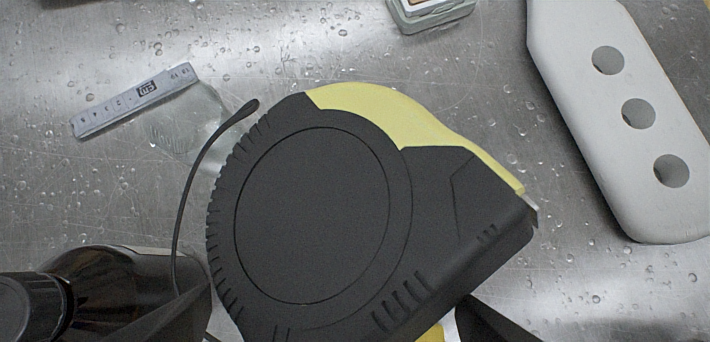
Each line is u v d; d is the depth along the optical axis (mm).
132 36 336
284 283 101
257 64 329
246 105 159
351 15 340
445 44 333
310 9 342
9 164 309
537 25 311
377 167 100
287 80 325
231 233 113
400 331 92
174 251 150
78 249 293
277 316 98
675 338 277
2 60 331
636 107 302
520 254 291
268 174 114
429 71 327
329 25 338
